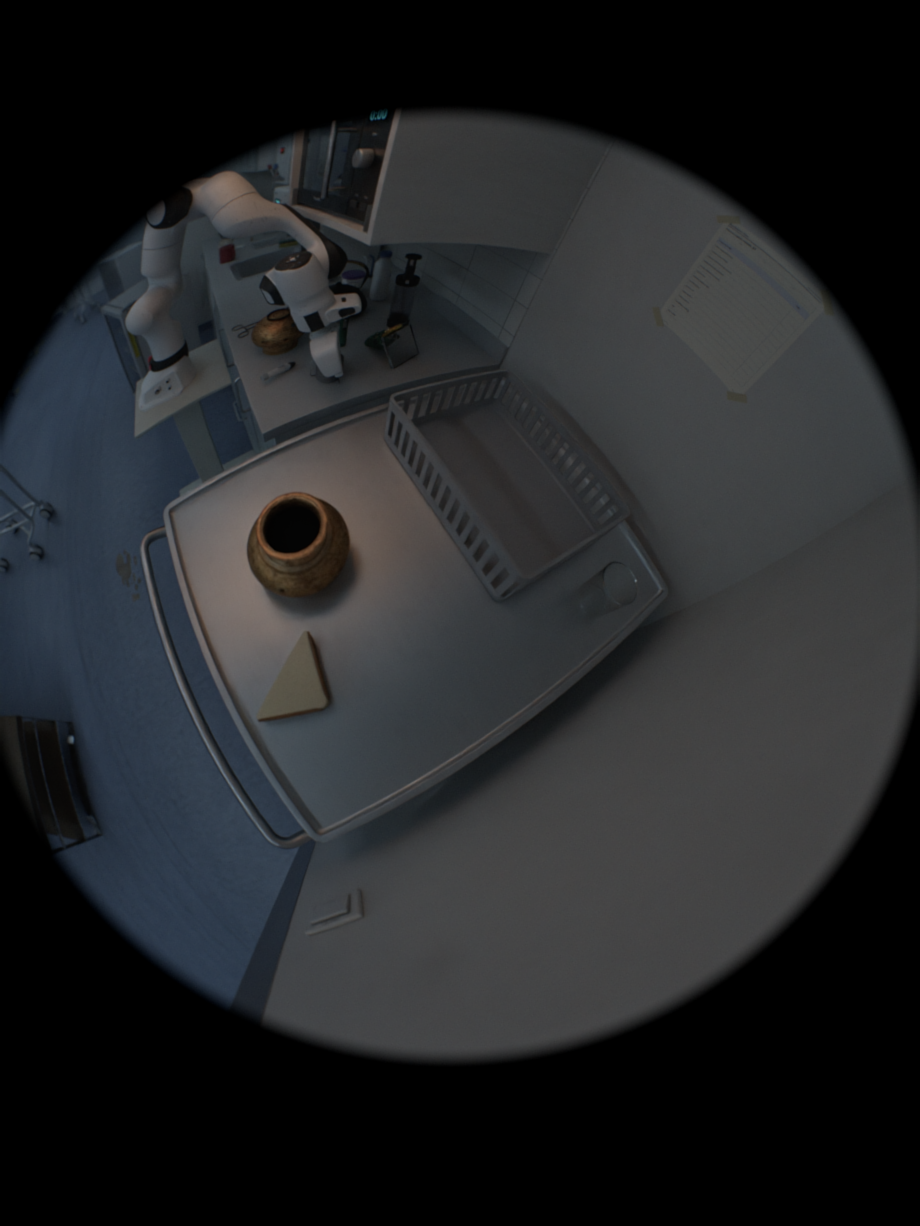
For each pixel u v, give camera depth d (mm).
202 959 631
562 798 363
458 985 122
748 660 323
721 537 588
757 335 298
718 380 425
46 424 1244
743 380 378
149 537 504
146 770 996
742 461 469
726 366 392
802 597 304
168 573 1314
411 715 510
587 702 655
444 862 346
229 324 739
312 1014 97
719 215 184
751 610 427
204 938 709
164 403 728
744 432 436
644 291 426
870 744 78
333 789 448
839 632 185
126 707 1060
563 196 334
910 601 97
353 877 388
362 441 640
